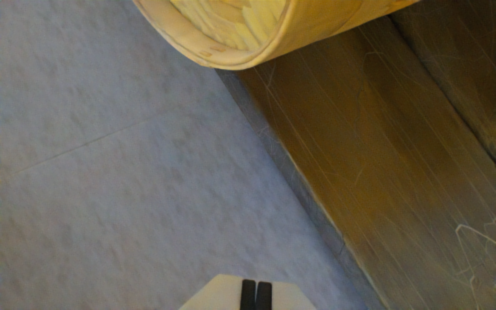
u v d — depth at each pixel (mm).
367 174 586
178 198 593
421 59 629
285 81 606
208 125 617
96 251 571
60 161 592
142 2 572
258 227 592
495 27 560
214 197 596
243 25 499
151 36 640
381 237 570
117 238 576
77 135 601
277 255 586
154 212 587
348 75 615
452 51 600
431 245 572
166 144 607
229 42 531
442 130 607
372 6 472
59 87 614
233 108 625
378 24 635
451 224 580
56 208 579
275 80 606
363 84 614
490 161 603
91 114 609
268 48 463
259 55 473
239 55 509
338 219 571
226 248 583
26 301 552
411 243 571
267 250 586
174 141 609
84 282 562
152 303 562
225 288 155
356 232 569
